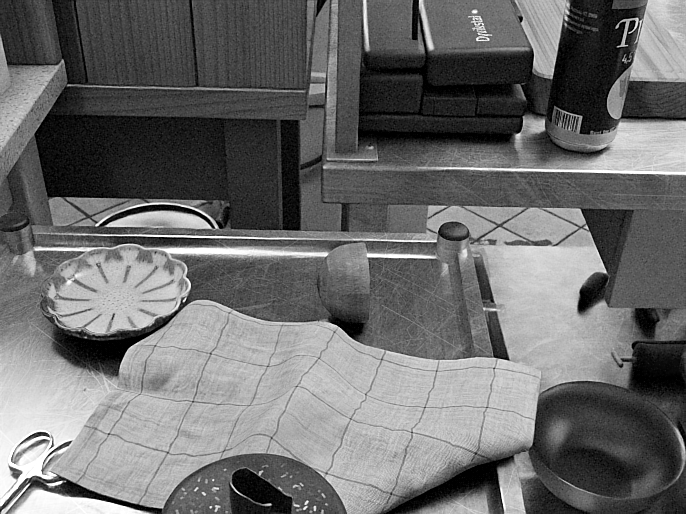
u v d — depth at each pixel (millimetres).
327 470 474
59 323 564
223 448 487
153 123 987
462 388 526
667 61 854
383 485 464
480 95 771
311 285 640
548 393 1262
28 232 660
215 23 883
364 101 767
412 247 674
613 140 802
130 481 482
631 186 760
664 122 836
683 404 1317
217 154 1011
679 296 845
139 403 526
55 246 671
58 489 480
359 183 759
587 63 725
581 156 775
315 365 522
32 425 519
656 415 1237
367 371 552
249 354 555
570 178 755
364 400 522
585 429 1296
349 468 474
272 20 881
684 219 792
